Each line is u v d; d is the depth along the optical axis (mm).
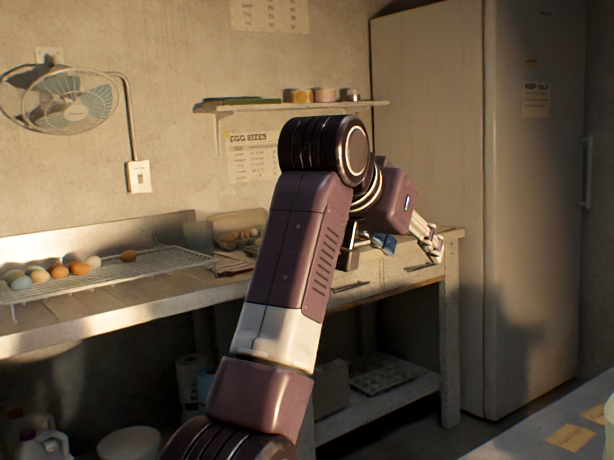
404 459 2383
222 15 2349
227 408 464
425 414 2736
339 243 539
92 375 2185
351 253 620
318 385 2279
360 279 2174
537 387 2737
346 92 2783
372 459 2396
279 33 2521
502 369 2543
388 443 2508
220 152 2394
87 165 2092
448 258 2468
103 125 2111
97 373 2196
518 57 2371
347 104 2536
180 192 2321
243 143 2468
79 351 2146
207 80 2340
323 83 2694
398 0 2923
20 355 2023
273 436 448
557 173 2642
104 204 2144
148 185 2188
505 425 2599
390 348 3022
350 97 2658
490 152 2359
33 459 1685
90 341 2166
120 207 2181
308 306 496
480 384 2583
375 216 614
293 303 485
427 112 2588
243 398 461
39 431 1924
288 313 483
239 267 1982
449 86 2471
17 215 1970
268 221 528
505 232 2447
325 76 2697
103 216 2146
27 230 1994
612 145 2704
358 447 2490
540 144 2534
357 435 2586
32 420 2071
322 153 528
